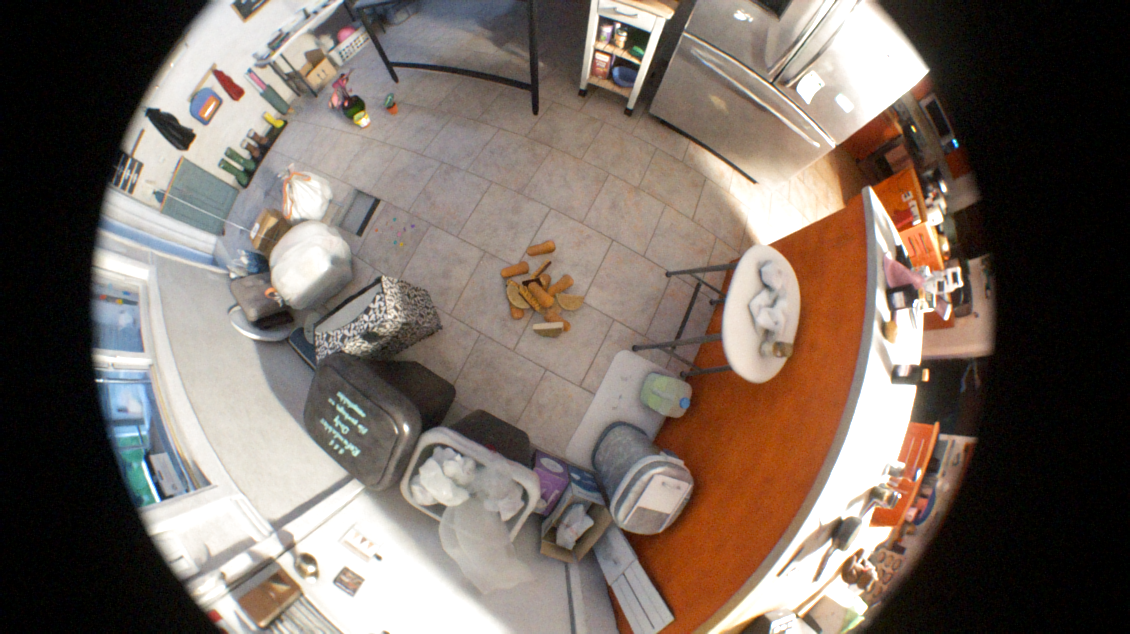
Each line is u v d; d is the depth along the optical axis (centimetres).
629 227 129.6
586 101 139.0
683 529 64.0
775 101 71.3
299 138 141.0
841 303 46.7
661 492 68.4
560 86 140.4
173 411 24.2
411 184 132.9
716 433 79.8
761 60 57.8
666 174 133.2
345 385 62.4
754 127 93.0
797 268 71.7
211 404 41.9
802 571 25.5
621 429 110.5
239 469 35.9
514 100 139.0
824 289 55.4
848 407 33.2
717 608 30.1
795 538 27.6
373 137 137.6
